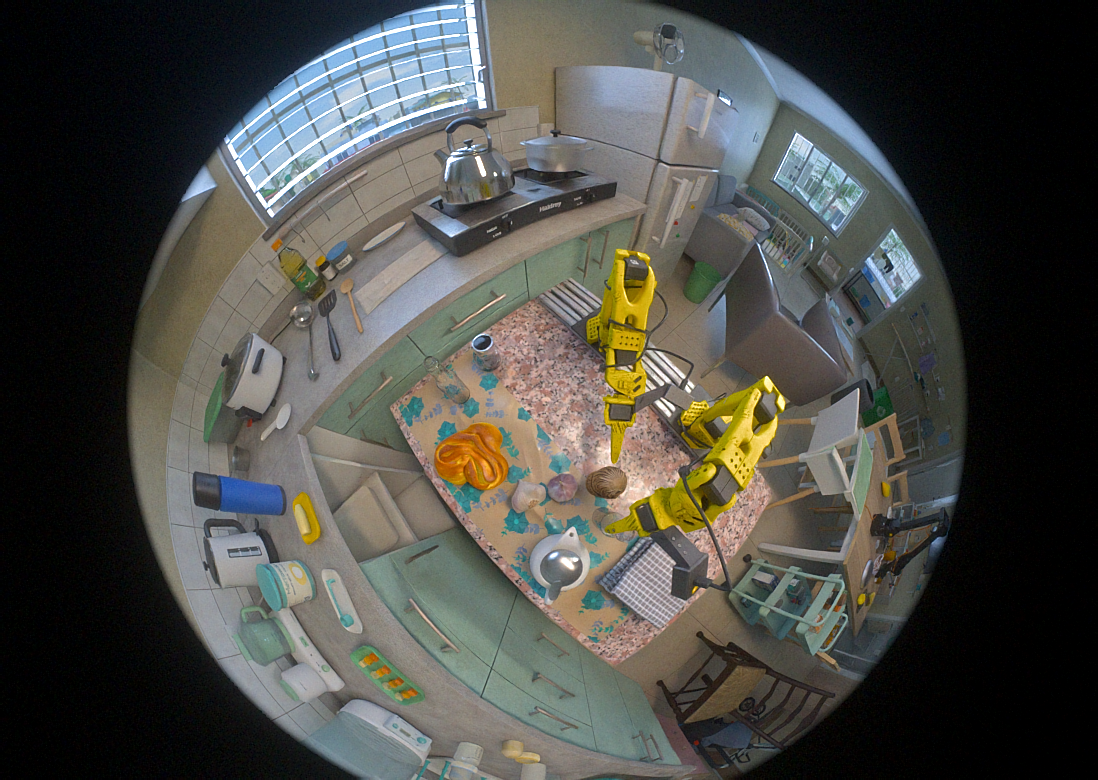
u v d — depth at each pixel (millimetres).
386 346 442
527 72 258
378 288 484
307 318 469
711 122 275
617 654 332
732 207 1571
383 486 711
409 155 415
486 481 433
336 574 265
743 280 970
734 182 1314
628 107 328
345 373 409
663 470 471
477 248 511
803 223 1500
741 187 1789
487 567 874
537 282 690
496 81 269
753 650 662
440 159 355
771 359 851
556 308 566
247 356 274
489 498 460
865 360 1470
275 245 264
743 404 228
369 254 552
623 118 382
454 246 451
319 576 266
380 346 429
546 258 622
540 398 526
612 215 563
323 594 252
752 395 224
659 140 391
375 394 510
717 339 1442
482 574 790
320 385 403
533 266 619
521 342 571
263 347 331
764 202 1859
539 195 479
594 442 494
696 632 832
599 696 436
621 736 210
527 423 508
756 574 820
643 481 465
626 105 323
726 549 401
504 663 404
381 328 441
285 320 498
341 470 567
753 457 199
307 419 377
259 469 331
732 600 787
